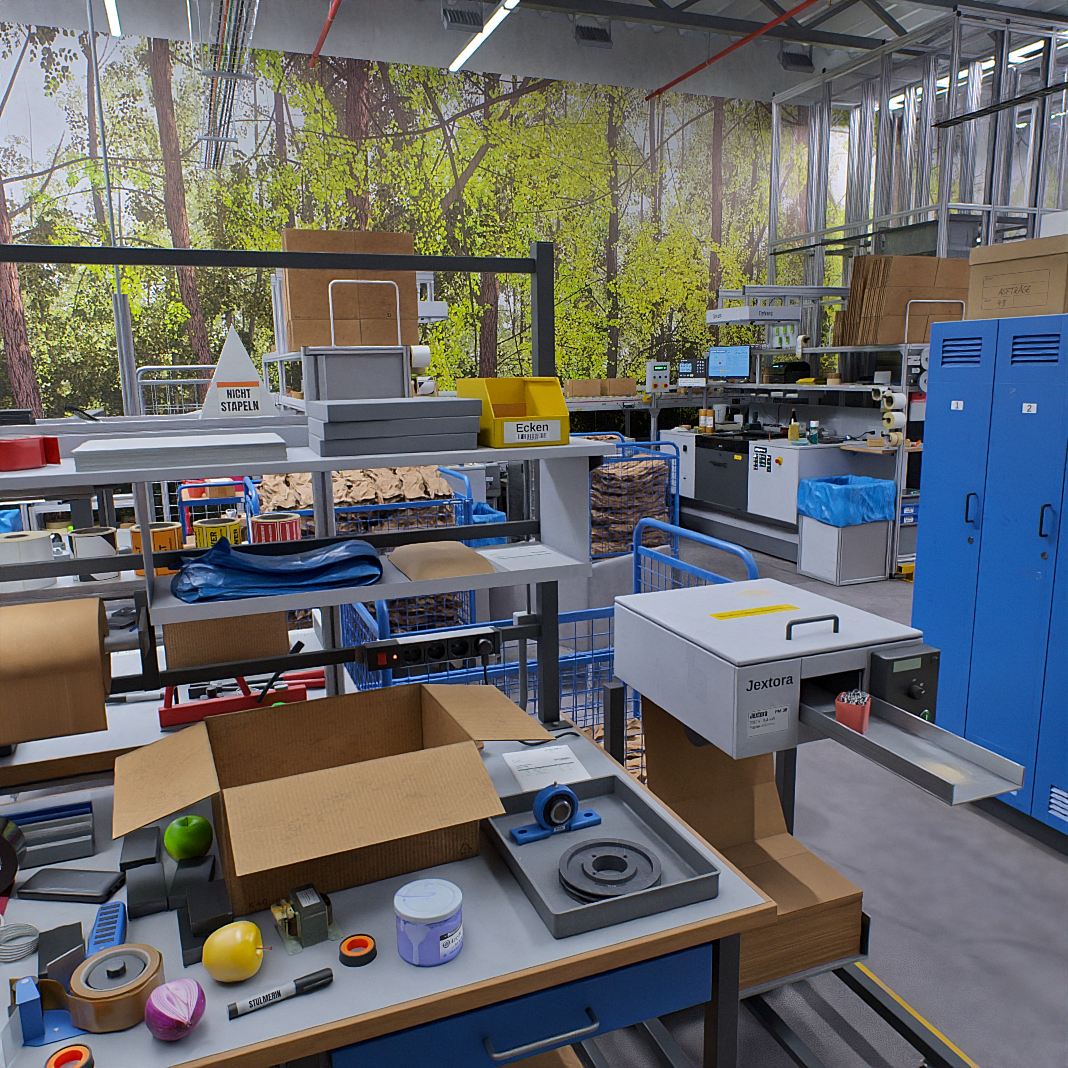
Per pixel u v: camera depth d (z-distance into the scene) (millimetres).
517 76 8542
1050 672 2923
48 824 1562
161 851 1528
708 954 1371
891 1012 2081
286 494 4294
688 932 1291
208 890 1326
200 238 7790
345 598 1533
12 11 7022
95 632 1466
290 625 4406
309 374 1837
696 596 2155
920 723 1669
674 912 1330
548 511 1884
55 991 1140
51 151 7278
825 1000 2330
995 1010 2283
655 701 2013
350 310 5100
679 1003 1367
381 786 1346
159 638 3547
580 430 9433
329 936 1287
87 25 7218
